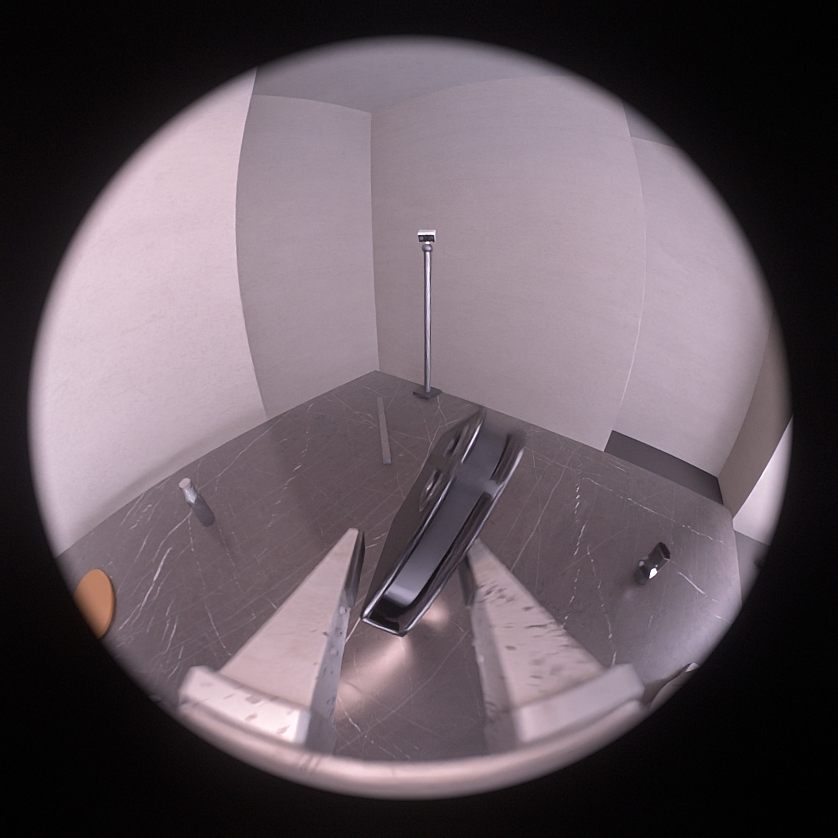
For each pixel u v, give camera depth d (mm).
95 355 312
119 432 429
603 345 1135
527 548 381
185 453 633
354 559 87
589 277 1031
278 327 1474
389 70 512
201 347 596
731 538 225
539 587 319
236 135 324
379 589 77
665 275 1084
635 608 235
